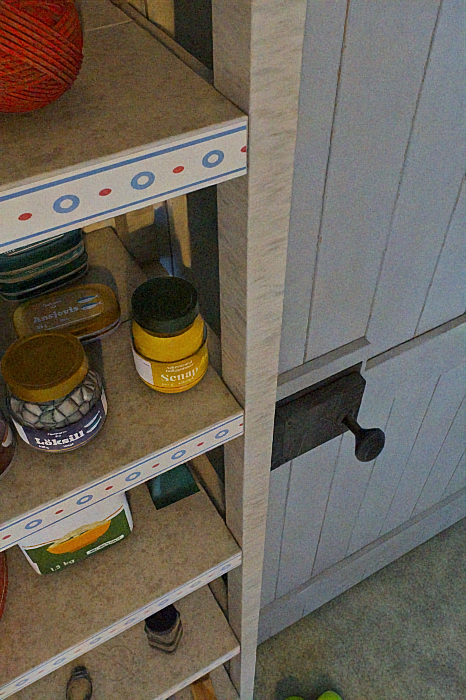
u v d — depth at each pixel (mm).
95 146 328
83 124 343
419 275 757
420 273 755
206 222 820
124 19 443
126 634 1079
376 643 1540
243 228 416
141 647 1065
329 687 1475
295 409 755
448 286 813
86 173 321
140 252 712
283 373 744
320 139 527
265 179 388
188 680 1043
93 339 613
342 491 1118
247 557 807
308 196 566
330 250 635
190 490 811
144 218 683
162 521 810
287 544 1154
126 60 398
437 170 638
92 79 380
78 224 339
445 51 534
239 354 517
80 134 336
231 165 366
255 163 375
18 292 643
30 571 767
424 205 667
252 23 315
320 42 463
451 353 920
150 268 723
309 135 518
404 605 1601
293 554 1210
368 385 850
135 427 546
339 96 507
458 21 519
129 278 679
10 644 710
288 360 733
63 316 606
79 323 601
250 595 916
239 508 716
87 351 607
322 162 546
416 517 1473
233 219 424
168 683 1028
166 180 350
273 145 373
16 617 730
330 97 503
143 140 332
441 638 1548
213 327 973
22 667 694
